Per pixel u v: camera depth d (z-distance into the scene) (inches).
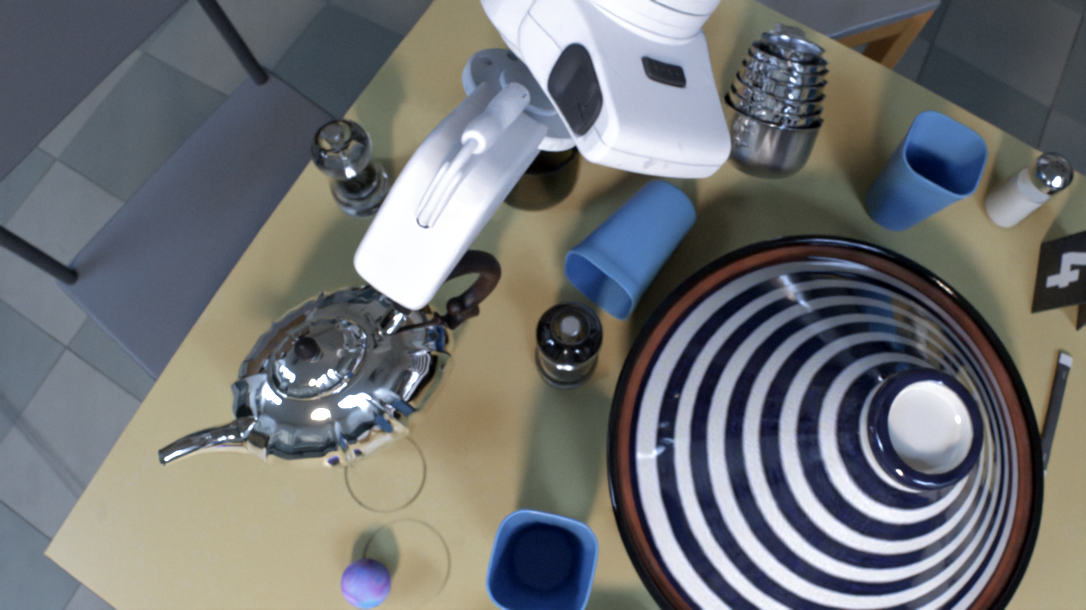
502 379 22.40
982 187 24.29
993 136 24.87
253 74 37.34
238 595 20.57
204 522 21.15
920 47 60.36
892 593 16.18
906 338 16.77
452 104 25.03
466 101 11.38
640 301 23.08
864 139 24.75
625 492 18.93
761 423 16.61
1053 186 20.86
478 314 20.70
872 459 14.47
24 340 52.86
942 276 23.35
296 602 20.54
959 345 18.58
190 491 21.40
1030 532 18.25
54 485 49.85
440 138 10.53
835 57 25.69
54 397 51.65
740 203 24.03
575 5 9.84
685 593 18.05
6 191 56.41
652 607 20.56
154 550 20.89
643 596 20.64
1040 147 57.73
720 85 25.29
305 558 20.90
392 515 21.27
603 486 21.52
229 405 22.14
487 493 21.46
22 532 48.89
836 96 25.22
